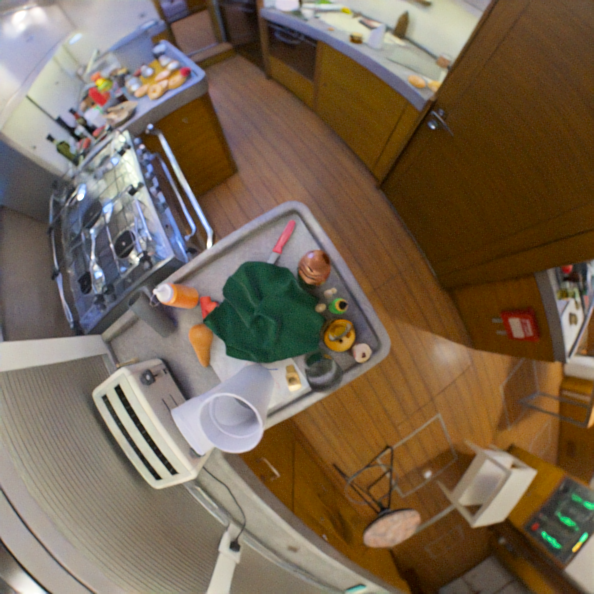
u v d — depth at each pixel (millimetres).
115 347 665
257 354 634
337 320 590
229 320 659
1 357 208
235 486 650
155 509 411
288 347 654
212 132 1091
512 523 735
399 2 438
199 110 876
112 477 368
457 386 1573
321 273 454
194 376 663
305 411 1568
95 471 331
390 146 1178
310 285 521
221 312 647
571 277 617
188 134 999
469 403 1567
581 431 1066
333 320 593
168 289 511
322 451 1556
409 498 1535
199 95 768
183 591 220
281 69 1382
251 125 1643
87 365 519
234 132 1641
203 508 575
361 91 990
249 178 1623
